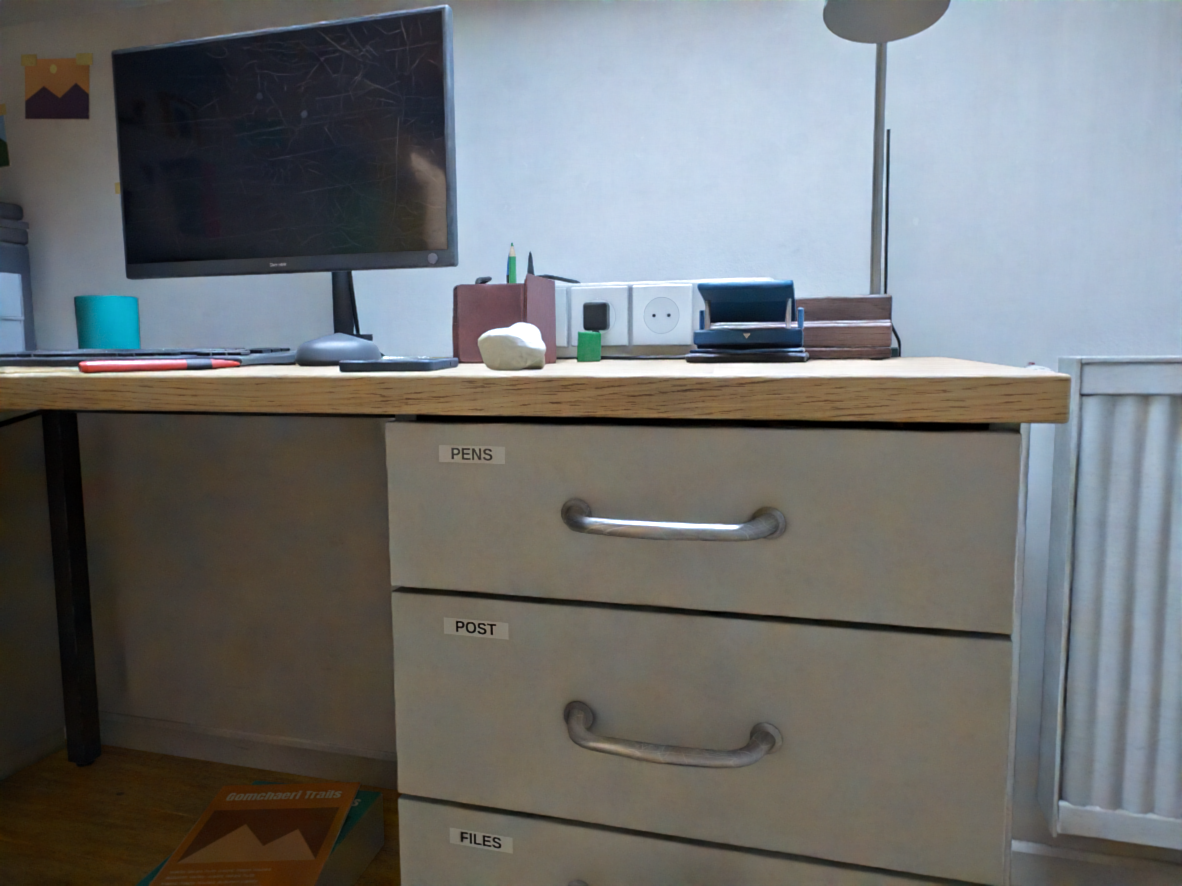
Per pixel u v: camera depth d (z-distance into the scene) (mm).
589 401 569
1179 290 1101
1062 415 488
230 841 1194
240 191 1228
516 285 923
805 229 1224
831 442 537
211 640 1605
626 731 597
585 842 615
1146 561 1033
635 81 1272
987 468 513
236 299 1511
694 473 564
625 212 1296
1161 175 1093
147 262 1288
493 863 639
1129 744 1064
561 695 609
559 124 1312
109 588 1663
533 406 580
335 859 1183
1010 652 520
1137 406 1018
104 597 1669
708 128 1249
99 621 1679
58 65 1568
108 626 1674
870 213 1197
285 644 1558
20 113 1606
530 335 673
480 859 642
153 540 1620
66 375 695
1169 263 1101
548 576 602
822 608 550
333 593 1517
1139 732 1054
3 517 1531
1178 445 1015
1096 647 1062
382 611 1492
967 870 541
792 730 563
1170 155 1088
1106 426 1031
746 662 568
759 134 1229
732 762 535
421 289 1407
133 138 1272
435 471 619
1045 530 1175
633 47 1268
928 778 542
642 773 597
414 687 643
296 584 1537
